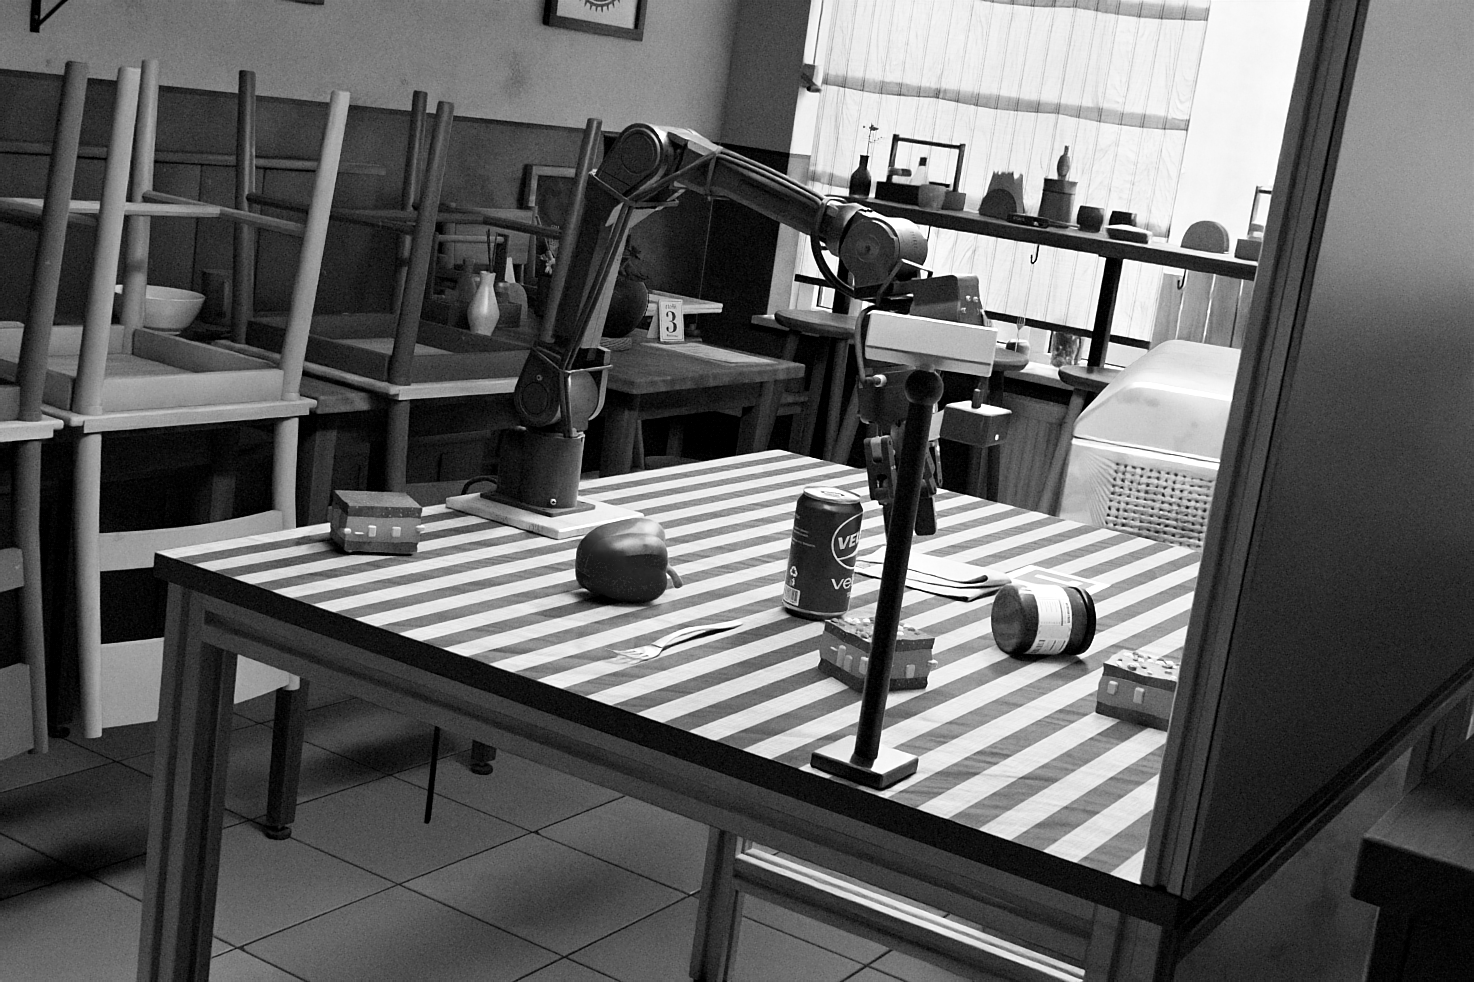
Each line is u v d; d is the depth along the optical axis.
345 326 3.322
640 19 5.302
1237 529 1.210
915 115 5.500
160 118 4.036
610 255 1.991
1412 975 1.078
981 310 1.808
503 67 4.906
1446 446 1.645
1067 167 5.078
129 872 2.904
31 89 3.760
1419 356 1.473
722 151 1.888
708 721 1.473
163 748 1.764
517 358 3.172
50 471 2.518
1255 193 4.818
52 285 2.303
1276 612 1.276
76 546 2.448
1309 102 1.164
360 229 4.546
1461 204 1.478
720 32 5.680
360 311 4.608
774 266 5.755
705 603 1.812
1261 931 2.655
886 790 1.377
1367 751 1.682
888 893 3.221
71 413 2.417
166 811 1.776
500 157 4.975
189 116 4.098
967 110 5.413
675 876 3.167
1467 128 1.435
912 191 5.281
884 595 1.381
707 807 1.455
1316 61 1.157
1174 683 1.602
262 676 2.697
